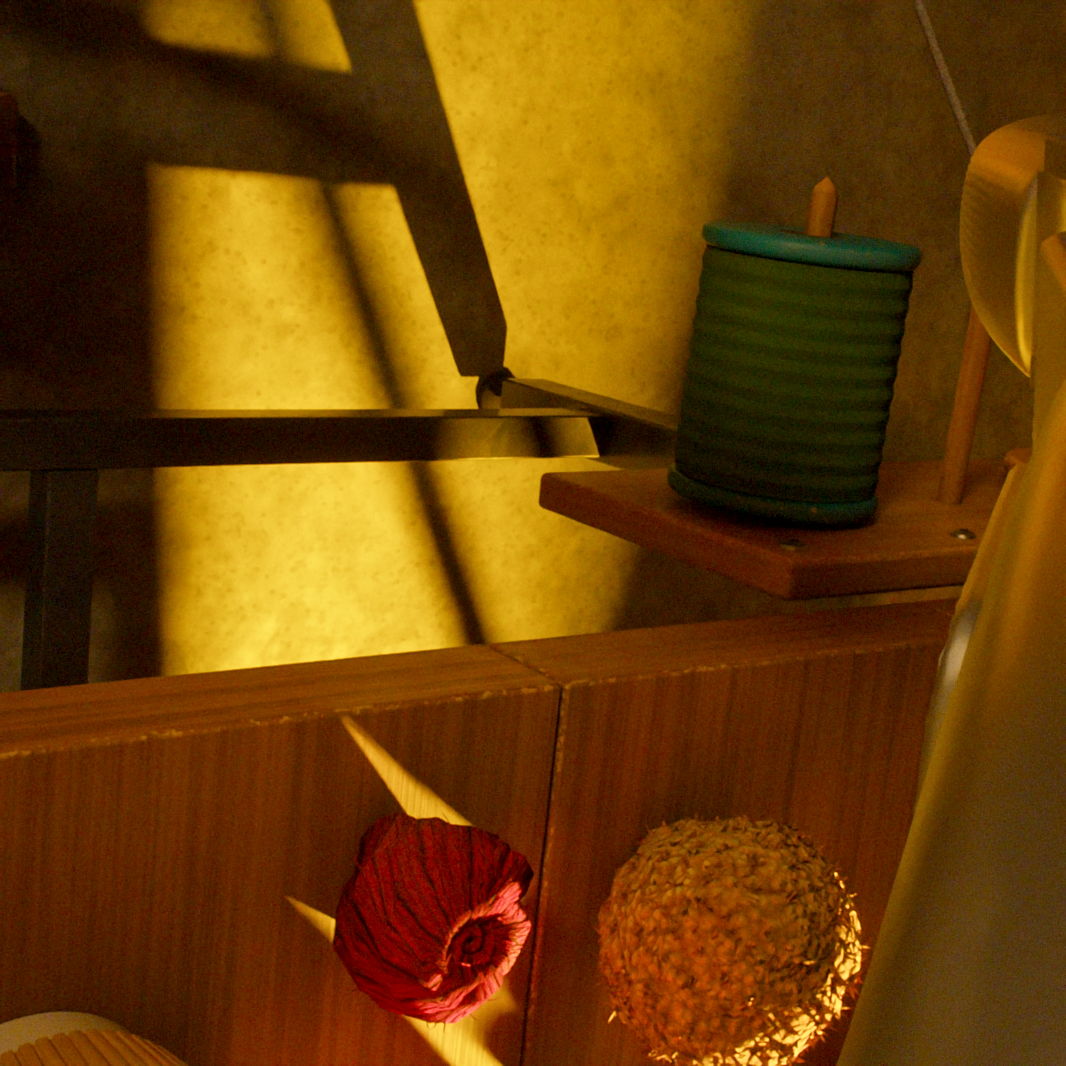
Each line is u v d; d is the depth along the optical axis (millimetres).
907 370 1613
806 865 475
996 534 84
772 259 642
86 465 999
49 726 402
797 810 541
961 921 60
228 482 1233
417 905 417
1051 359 128
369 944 424
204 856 420
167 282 1173
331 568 1299
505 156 1305
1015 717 66
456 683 464
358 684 455
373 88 1228
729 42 1403
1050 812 61
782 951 453
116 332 1160
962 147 1587
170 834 414
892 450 1627
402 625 1349
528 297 1346
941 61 524
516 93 1298
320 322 1246
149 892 414
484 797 467
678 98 1387
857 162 1516
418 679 464
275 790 428
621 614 1478
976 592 80
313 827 437
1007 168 161
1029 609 71
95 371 1158
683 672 500
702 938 455
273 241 1211
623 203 1379
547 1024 500
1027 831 61
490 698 460
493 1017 487
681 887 462
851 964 470
